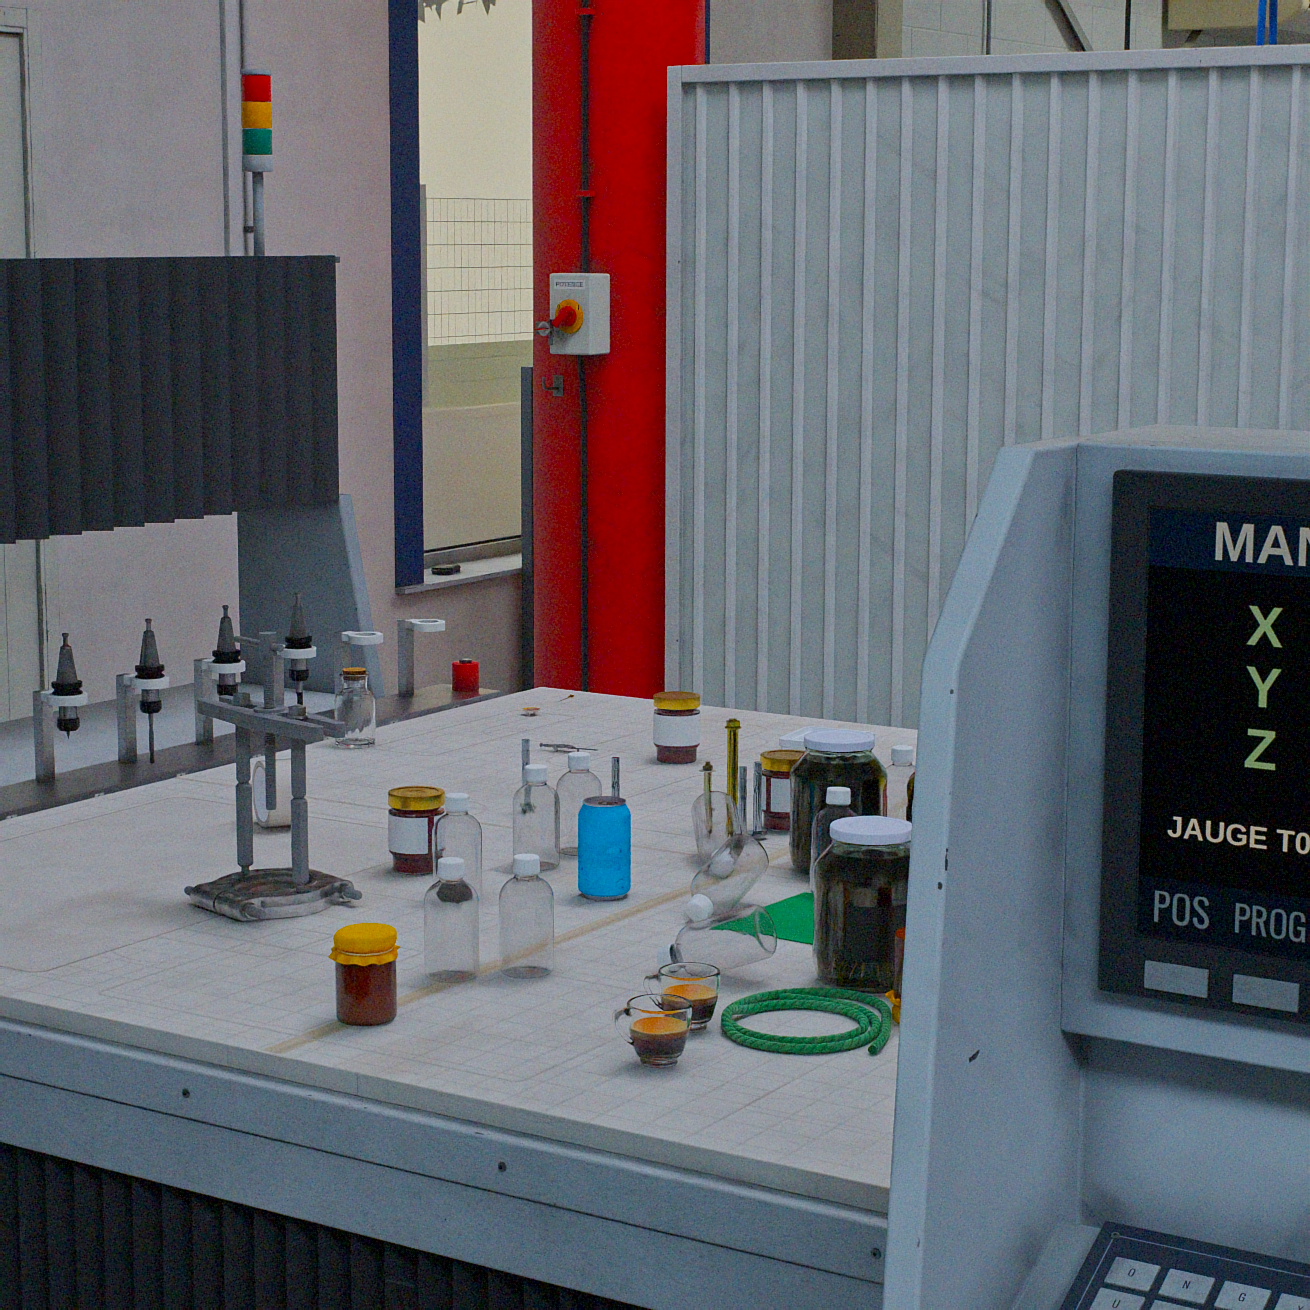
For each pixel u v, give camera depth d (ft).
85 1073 9.285
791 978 9.827
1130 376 18.797
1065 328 19.015
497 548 27.228
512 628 26.456
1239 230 18.239
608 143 20.733
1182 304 18.526
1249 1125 5.587
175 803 12.762
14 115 20.317
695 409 20.724
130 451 15.247
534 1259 8.343
